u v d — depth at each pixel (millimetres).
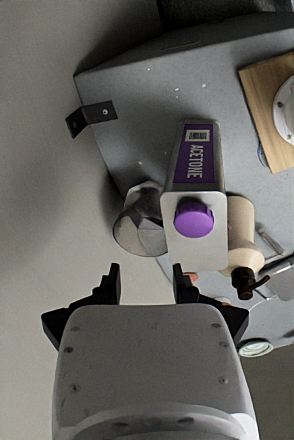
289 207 446
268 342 514
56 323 96
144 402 52
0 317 98
